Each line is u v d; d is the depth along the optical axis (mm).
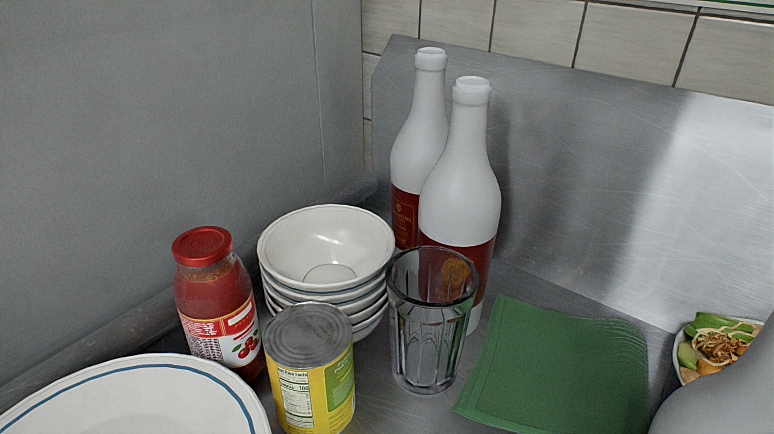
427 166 526
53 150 441
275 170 676
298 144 696
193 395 393
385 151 734
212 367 412
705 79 494
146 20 468
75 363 441
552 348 525
